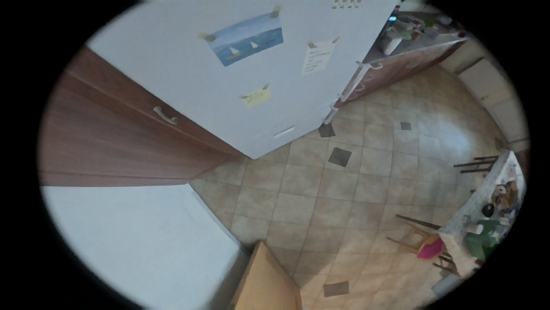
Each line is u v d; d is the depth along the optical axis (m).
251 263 0.896
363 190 1.469
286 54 0.364
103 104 0.278
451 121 1.641
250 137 0.869
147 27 0.137
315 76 0.554
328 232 1.383
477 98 1.702
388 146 1.564
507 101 1.266
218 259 0.928
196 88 0.335
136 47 0.159
